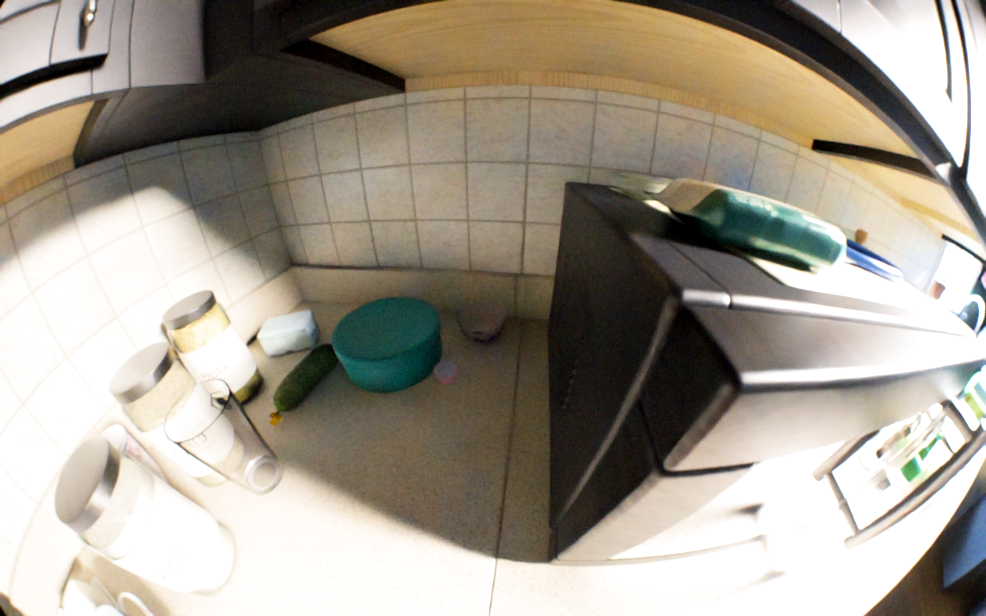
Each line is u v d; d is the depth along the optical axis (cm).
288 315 47.1
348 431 33.2
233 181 39.6
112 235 17.3
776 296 7.2
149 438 14.5
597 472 12.2
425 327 42.9
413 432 34.1
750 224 10.0
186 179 29.1
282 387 33.4
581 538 12.4
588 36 20.4
